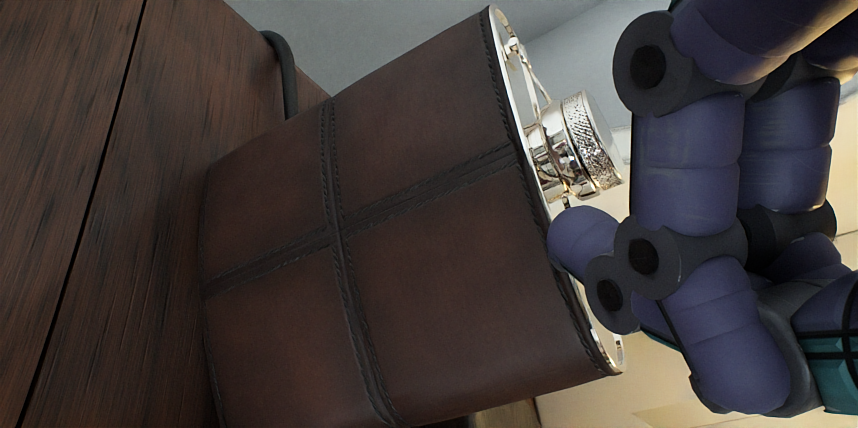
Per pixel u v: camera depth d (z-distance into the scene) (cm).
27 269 13.5
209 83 20.8
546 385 12.7
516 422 25.8
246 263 16.3
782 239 7.7
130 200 16.3
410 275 13.7
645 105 7.0
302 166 16.4
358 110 16.0
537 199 12.5
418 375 13.5
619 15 49.6
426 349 13.4
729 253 7.3
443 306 13.2
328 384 14.5
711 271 7.1
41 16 16.3
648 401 31.4
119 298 15.0
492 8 15.1
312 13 49.7
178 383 15.5
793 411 6.9
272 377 15.2
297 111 22.8
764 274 7.9
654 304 8.4
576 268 9.9
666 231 7.1
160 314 15.8
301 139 16.9
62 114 15.6
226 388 15.9
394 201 14.4
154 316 15.6
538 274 12.4
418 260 13.7
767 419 29.2
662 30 6.7
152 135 17.8
